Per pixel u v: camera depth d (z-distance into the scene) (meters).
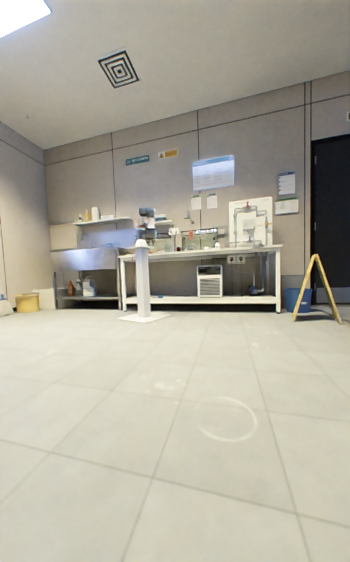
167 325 1.894
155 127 3.131
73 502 0.422
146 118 3.070
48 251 3.782
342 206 2.559
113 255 2.785
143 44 2.090
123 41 2.057
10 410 0.731
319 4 1.828
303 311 2.193
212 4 1.801
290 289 2.425
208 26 1.959
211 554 0.336
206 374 0.939
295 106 2.620
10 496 0.438
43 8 1.760
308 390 0.784
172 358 1.135
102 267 2.844
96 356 1.207
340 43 2.151
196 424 0.628
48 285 3.767
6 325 2.162
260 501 0.410
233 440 0.563
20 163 3.300
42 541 0.361
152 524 0.379
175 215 3.140
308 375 0.895
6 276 3.054
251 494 0.424
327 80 2.512
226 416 0.658
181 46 2.122
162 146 3.121
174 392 0.804
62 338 1.604
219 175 2.916
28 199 3.420
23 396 0.817
